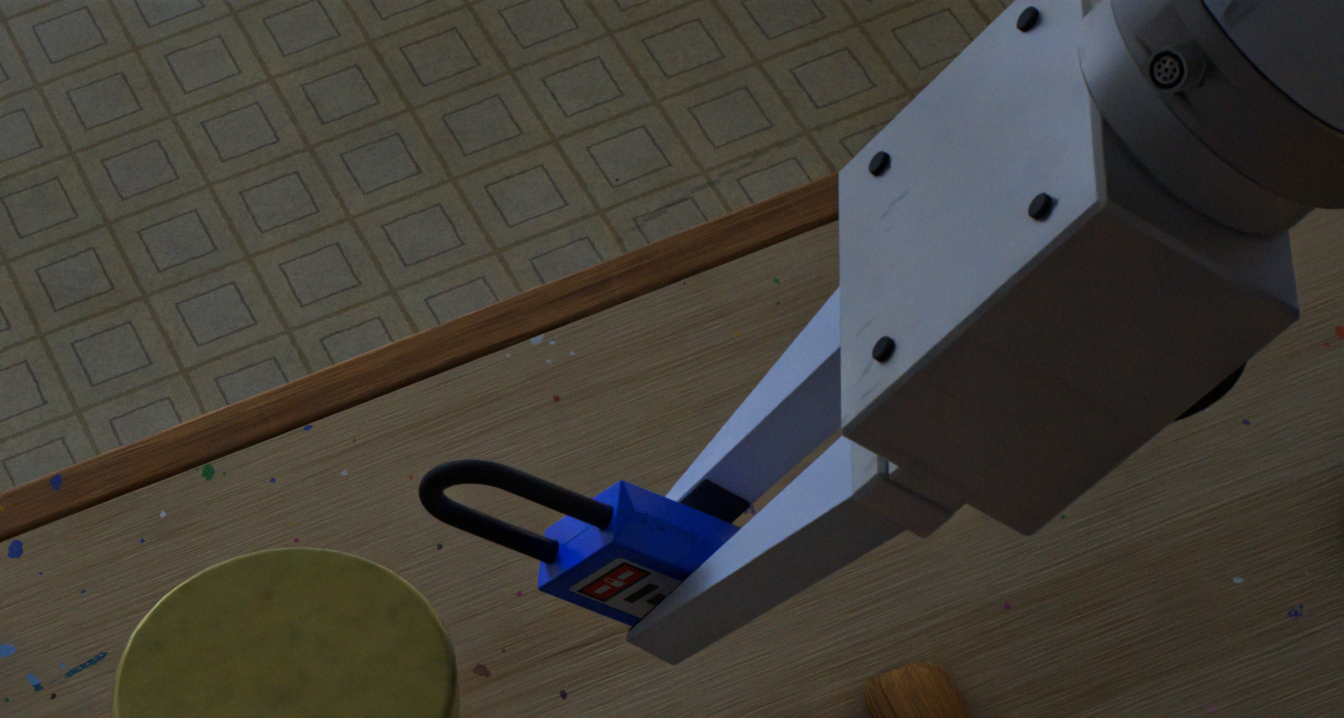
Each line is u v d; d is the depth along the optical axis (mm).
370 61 2440
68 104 2458
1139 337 798
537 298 1144
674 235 1151
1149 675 1025
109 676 1079
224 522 1108
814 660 1045
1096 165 781
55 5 2519
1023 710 1024
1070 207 782
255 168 2396
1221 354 799
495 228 2332
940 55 2364
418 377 1132
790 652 1048
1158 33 773
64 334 2332
